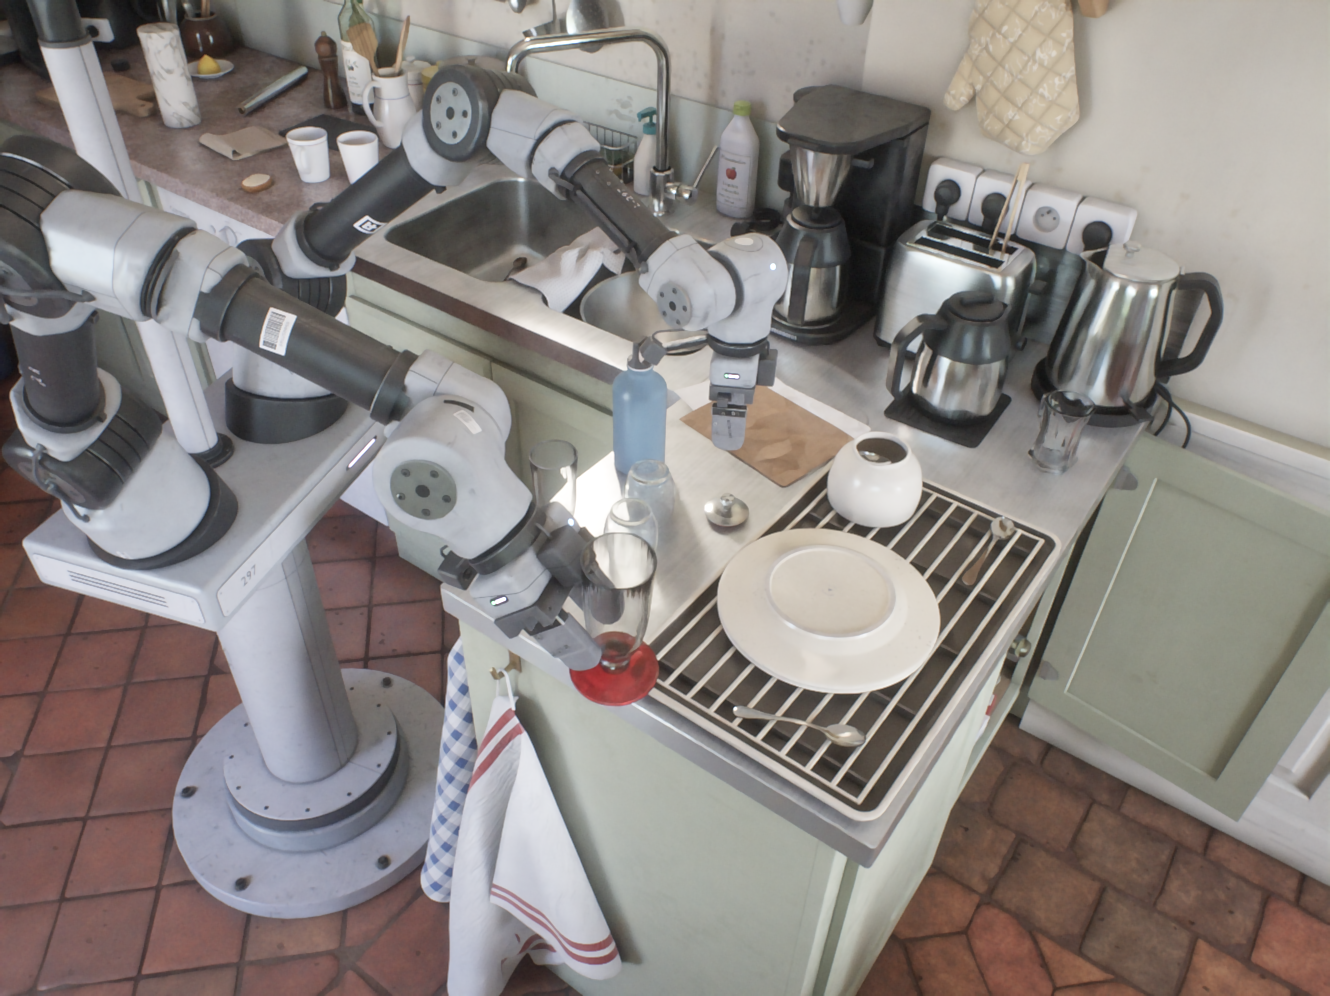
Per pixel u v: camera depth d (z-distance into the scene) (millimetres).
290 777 1864
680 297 1080
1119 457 1483
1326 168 1366
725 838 1178
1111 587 1828
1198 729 1840
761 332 1170
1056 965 1795
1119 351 1473
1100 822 2017
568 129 1147
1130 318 1446
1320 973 1796
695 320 1099
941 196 1646
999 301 1472
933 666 1155
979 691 1177
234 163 2208
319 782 1876
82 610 2377
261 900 1799
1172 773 1920
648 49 2064
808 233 1610
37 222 771
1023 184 1549
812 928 1166
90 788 2016
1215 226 1483
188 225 794
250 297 787
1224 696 1771
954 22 1552
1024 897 1892
